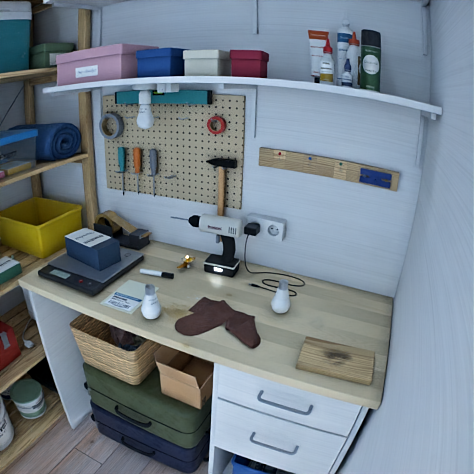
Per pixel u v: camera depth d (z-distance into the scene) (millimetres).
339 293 1205
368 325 1043
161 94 1223
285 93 1071
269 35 1001
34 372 1881
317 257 1262
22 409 1565
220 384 1015
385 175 1004
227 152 1243
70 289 1219
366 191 1084
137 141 1389
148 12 1133
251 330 1010
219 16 1038
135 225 1585
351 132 1028
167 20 1120
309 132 1093
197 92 1162
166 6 1094
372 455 633
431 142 805
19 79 1316
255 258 1381
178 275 1309
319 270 1278
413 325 679
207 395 1333
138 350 1314
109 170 1512
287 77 1043
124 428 1551
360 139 1023
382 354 924
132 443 1588
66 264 1307
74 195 1686
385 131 972
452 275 449
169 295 1196
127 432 1557
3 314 1741
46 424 1589
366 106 968
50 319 1448
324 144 1087
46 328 1435
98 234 1341
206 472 1527
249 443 1077
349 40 786
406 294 892
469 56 376
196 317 1088
